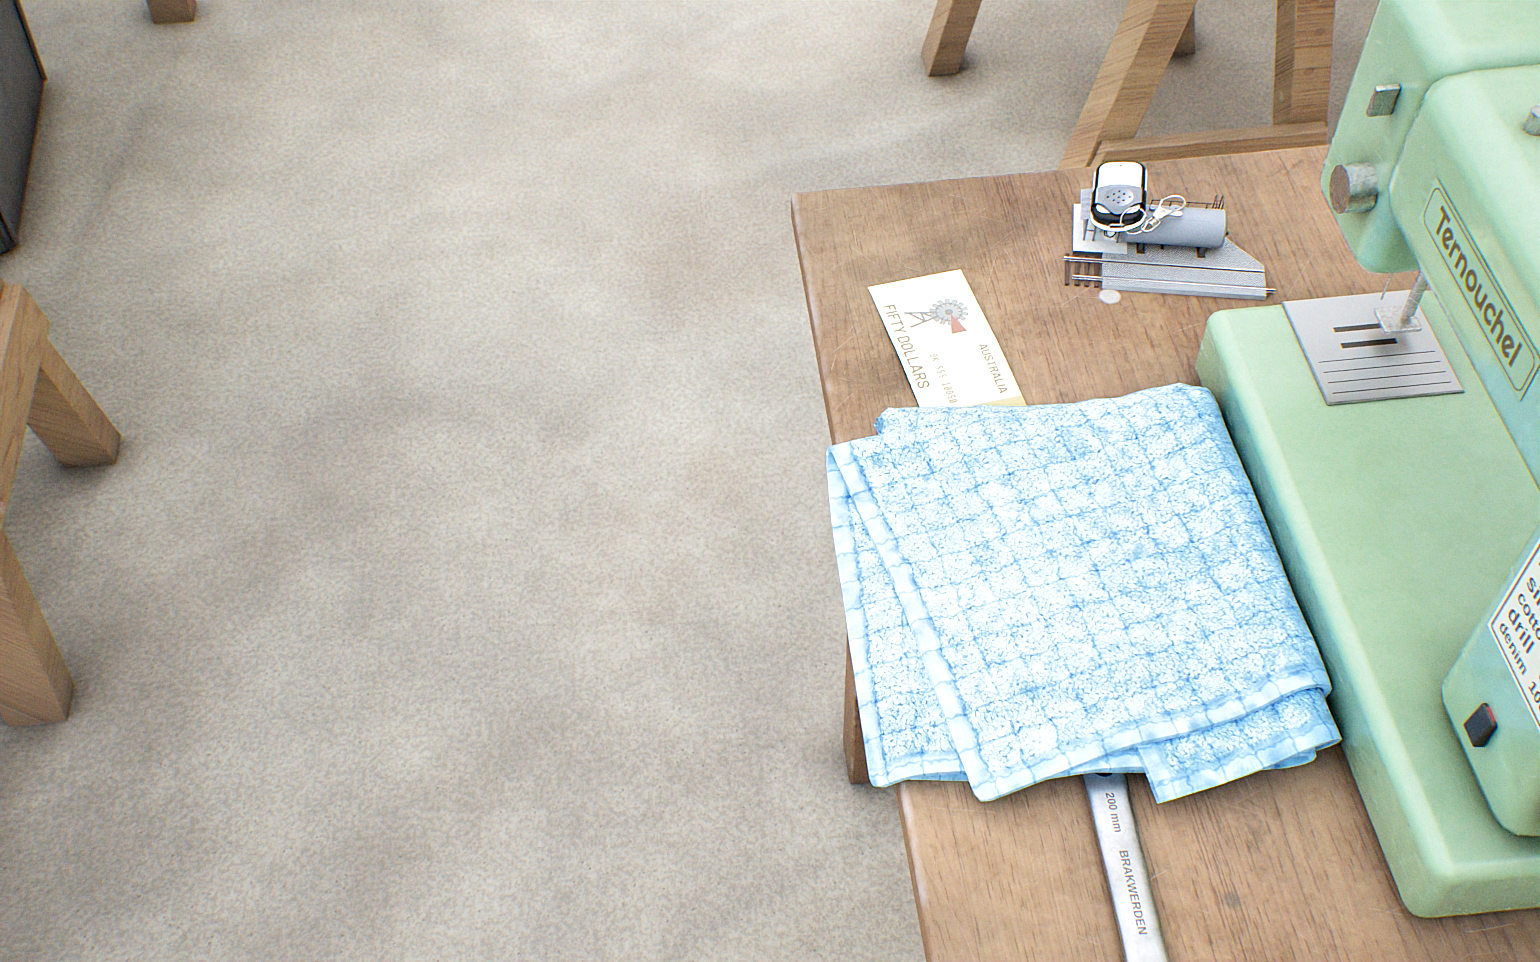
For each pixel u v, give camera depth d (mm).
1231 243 1104
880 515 934
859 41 2440
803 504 1884
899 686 866
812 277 1094
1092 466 944
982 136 2298
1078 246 1104
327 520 1876
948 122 2319
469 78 2392
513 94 2368
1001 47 2427
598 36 2454
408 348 2048
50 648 1685
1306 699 844
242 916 1574
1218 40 2430
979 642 876
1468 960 791
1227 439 951
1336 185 848
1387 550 871
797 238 1128
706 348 2043
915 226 1124
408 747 1687
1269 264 1096
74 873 1605
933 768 843
